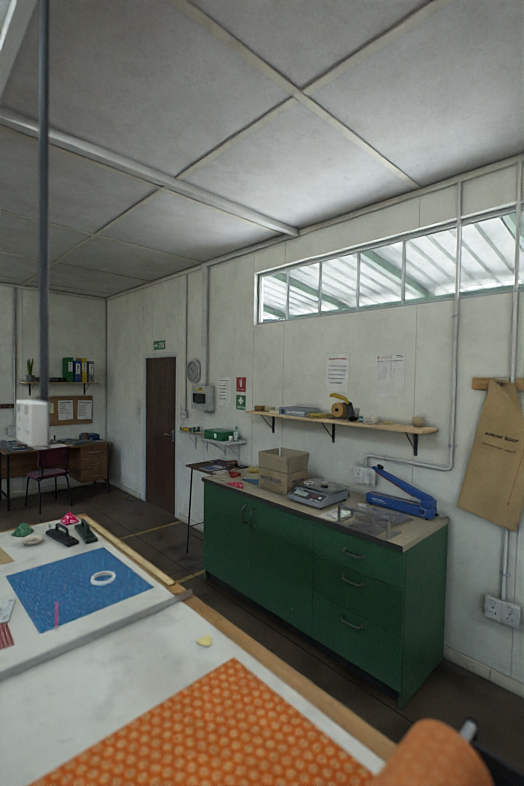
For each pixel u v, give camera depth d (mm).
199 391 4230
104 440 5888
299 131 1939
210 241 3552
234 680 1082
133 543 4016
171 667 1128
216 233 3350
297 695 1035
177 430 4713
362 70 1545
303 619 2493
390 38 1385
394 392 2659
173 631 1289
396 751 693
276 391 3483
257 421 3671
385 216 2691
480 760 671
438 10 1275
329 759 859
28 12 1259
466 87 1624
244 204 2776
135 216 3014
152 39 1415
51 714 963
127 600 1462
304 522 2477
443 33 1370
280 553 2635
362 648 2177
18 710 972
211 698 1020
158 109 1792
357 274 2920
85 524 2022
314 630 2428
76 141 2010
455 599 2383
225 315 4003
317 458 3154
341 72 1546
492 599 2196
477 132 1920
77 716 959
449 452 2400
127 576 1635
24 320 5442
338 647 2296
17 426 1131
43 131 1077
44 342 1099
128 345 5669
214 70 1557
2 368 5282
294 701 1016
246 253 3727
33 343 5530
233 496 2995
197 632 1286
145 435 5349
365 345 2820
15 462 5371
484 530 2261
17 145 2088
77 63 1529
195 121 1874
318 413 2985
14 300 5332
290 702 1012
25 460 5456
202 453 4336
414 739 699
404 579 2004
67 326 5836
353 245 2882
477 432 2255
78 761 845
